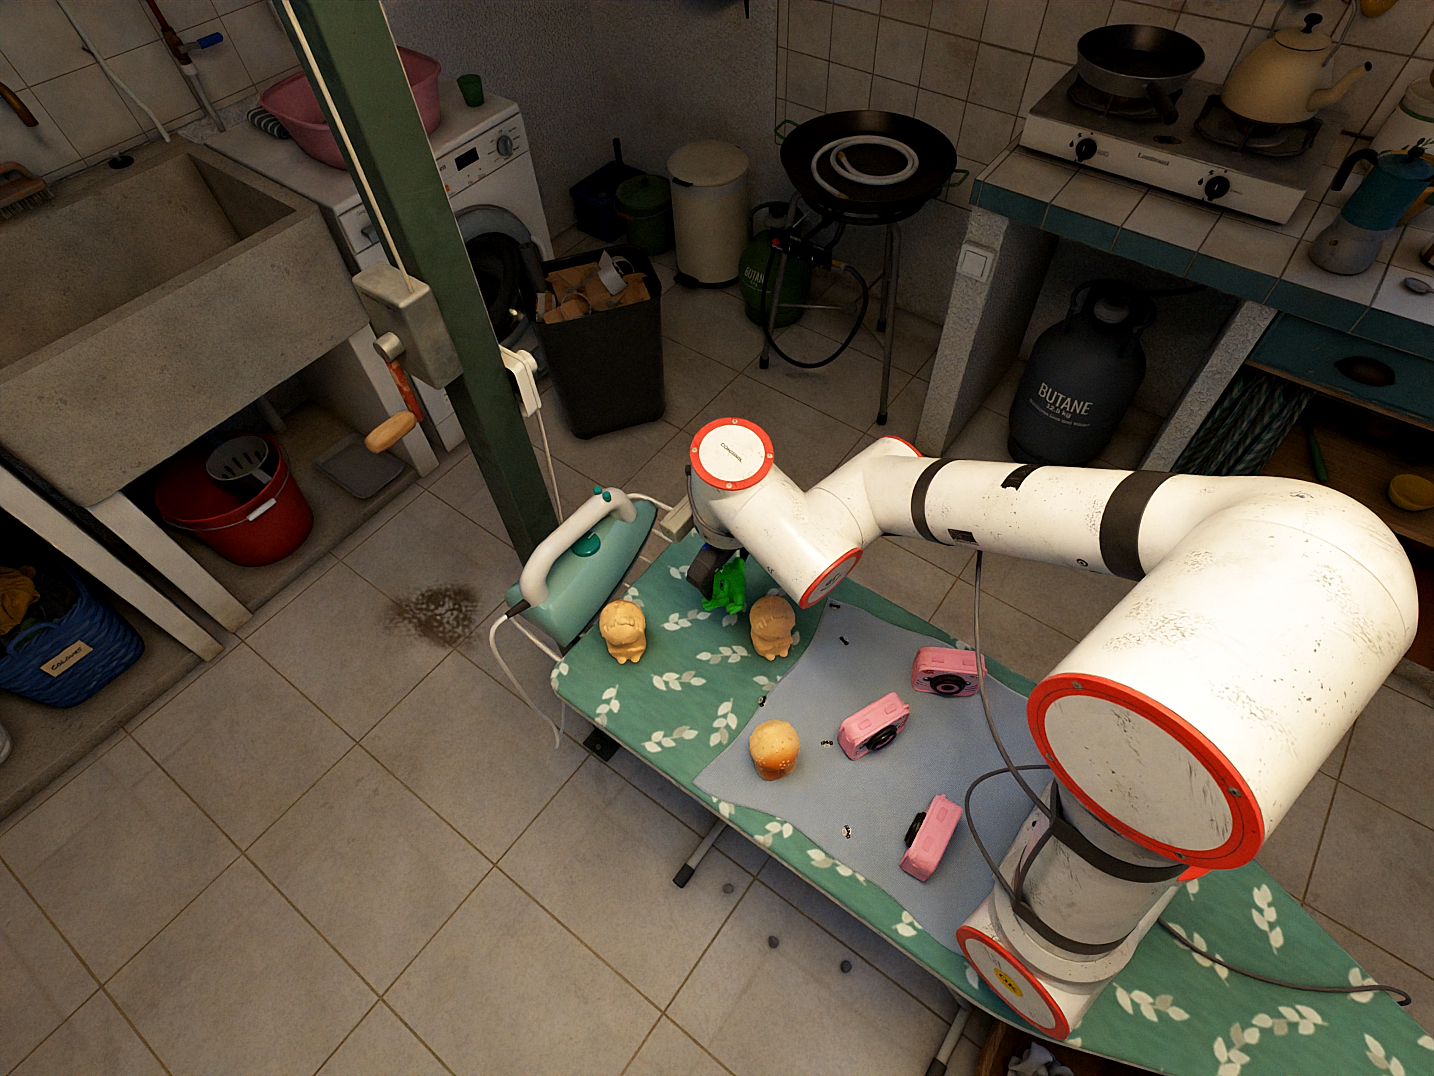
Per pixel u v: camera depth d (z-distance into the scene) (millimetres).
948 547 2250
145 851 1808
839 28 2289
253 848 1805
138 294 1949
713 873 1750
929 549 2248
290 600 2200
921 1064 1531
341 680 2051
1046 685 388
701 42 2615
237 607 2110
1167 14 1810
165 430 1693
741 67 2588
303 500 2251
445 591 2204
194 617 2175
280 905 1732
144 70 1851
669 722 1013
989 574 2193
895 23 2184
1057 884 537
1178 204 1628
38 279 1780
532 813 1838
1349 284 1461
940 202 2489
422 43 2363
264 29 2005
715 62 2634
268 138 1983
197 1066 1564
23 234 1724
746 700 1028
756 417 2570
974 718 1004
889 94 2334
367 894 1741
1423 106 1548
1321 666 349
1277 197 1522
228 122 2047
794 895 1718
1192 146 1586
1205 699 334
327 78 662
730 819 942
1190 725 328
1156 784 364
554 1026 1584
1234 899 873
